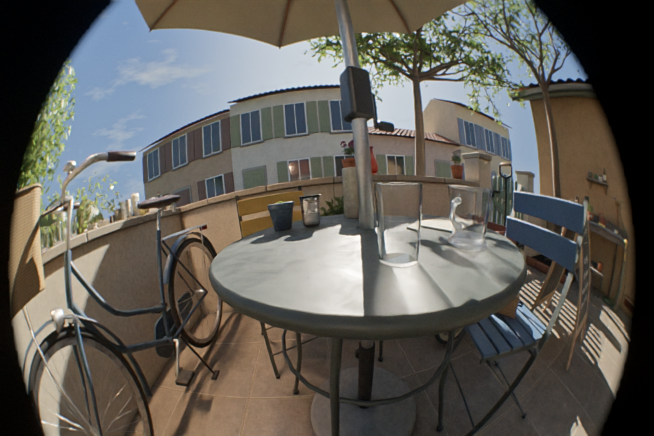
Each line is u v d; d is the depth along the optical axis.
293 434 0.695
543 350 0.643
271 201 1.091
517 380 0.352
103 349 0.357
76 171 0.169
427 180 1.471
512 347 0.357
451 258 0.255
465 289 0.171
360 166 0.458
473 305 0.146
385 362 1.028
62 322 0.172
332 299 0.191
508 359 0.752
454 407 0.658
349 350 1.162
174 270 0.918
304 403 0.846
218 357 1.153
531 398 0.460
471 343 0.982
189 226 1.455
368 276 0.231
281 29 0.935
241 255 0.390
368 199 0.479
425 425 0.632
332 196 1.494
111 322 0.606
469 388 0.715
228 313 1.684
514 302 0.442
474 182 1.487
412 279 0.210
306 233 0.528
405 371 0.939
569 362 0.383
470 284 0.178
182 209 1.383
